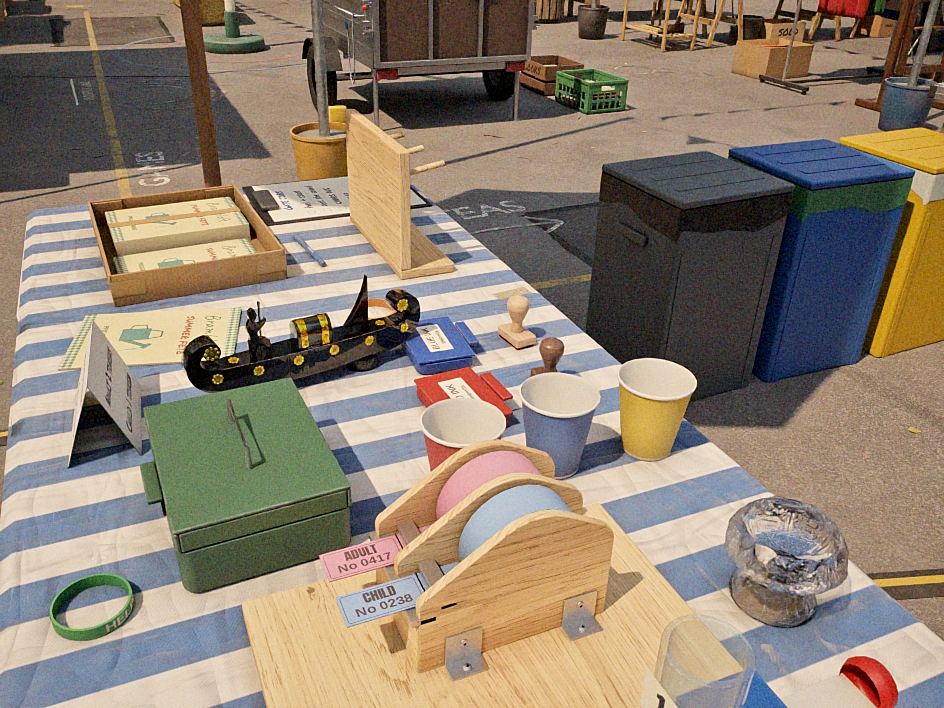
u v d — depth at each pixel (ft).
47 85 18.445
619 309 7.428
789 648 2.184
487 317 3.834
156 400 3.159
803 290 7.433
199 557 2.237
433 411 2.642
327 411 3.119
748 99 18.807
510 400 3.215
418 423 3.063
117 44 23.242
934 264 7.991
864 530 6.049
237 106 17.111
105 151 14.061
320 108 11.764
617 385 3.331
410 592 1.993
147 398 3.169
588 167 13.877
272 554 2.342
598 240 7.508
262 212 4.960
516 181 13.121
